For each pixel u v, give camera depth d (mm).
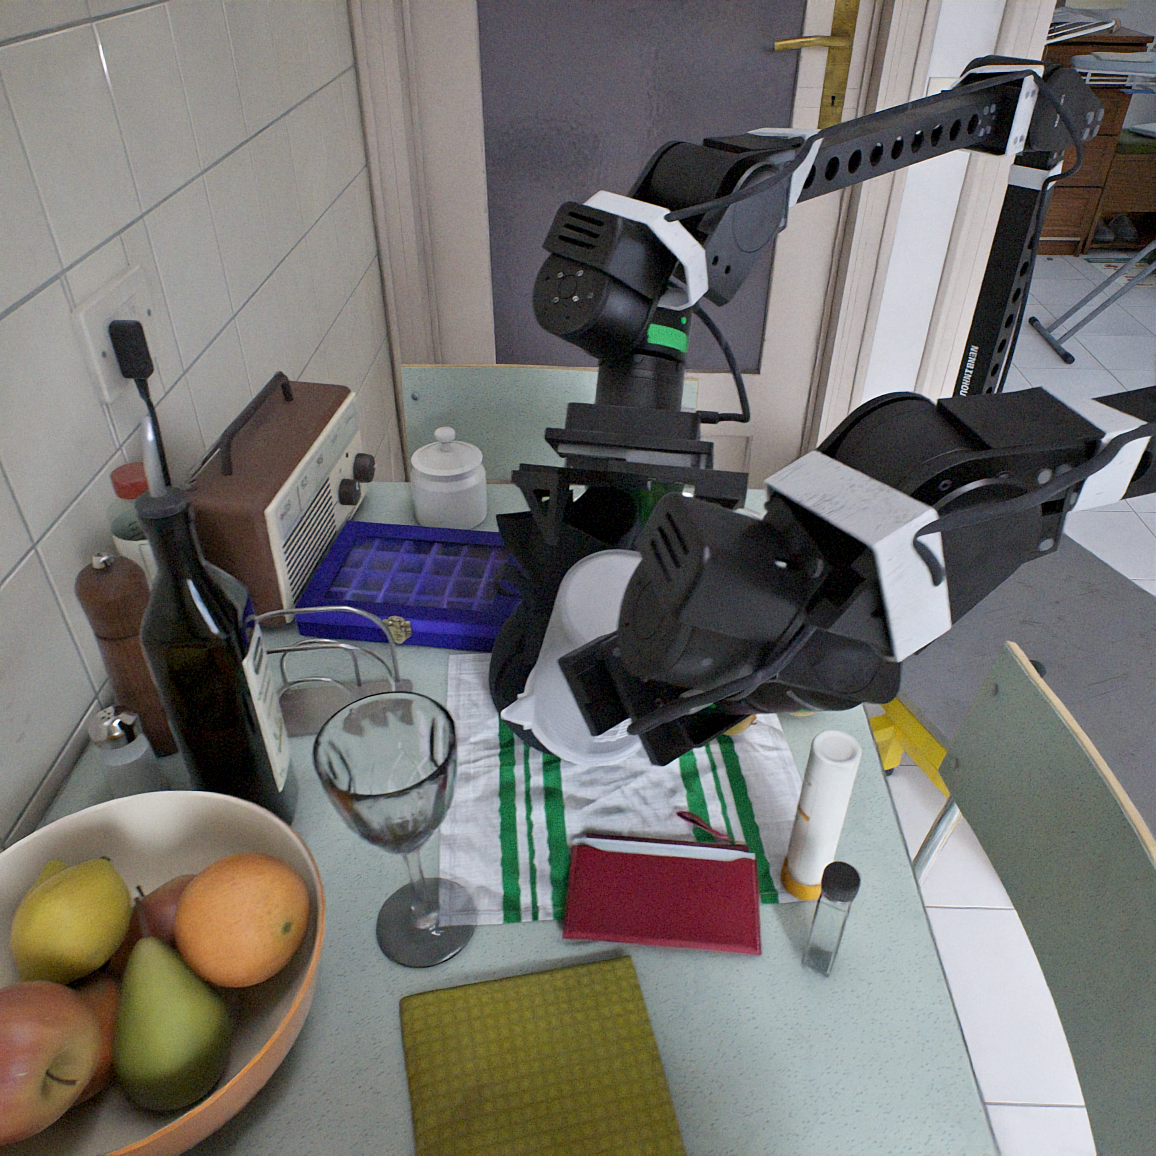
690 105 1656
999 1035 1343
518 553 713
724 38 1593
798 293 1834
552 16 1580
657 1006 590
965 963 1432
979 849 1601
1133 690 1002
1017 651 765
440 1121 526
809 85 1616
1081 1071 644
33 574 697
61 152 720
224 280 1033
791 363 1921
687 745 467
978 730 807
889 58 1515
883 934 631
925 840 906
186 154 933
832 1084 552
